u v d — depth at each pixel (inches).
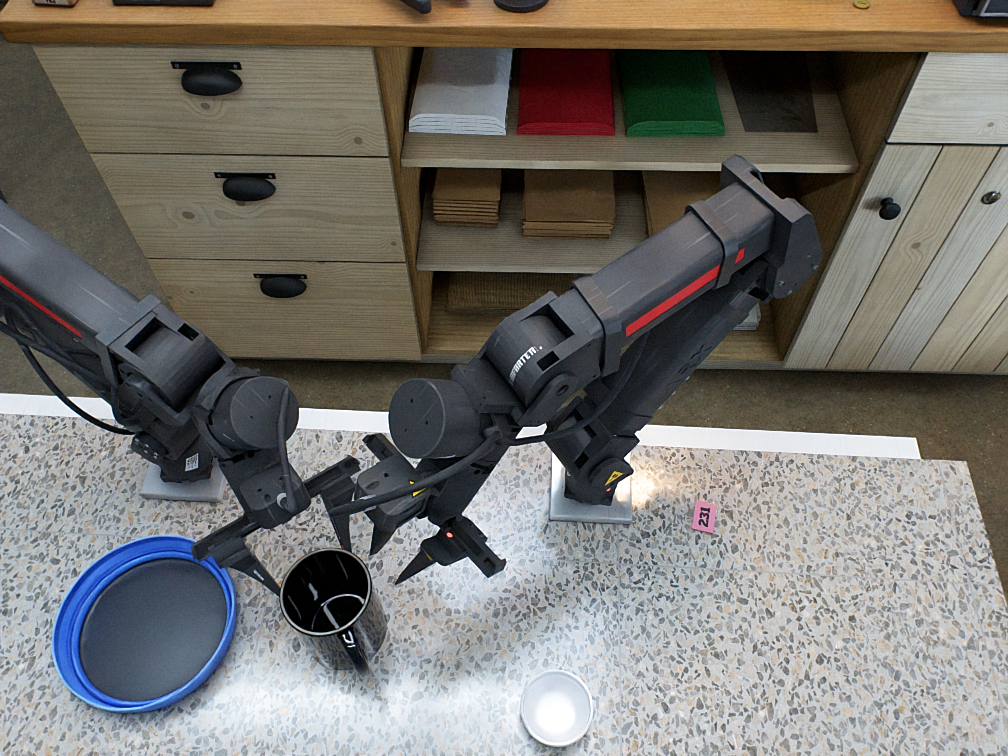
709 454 38.53
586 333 25.26
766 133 56.81
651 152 55.84
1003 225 57.18
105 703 32.16
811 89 59.45
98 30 46.24
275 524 27.58
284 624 34.23
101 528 36.75
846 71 57.62
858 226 57.71
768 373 76.01
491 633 33.93
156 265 63.49
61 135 95.94
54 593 35.08
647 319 26.64
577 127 56.49
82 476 38.23
